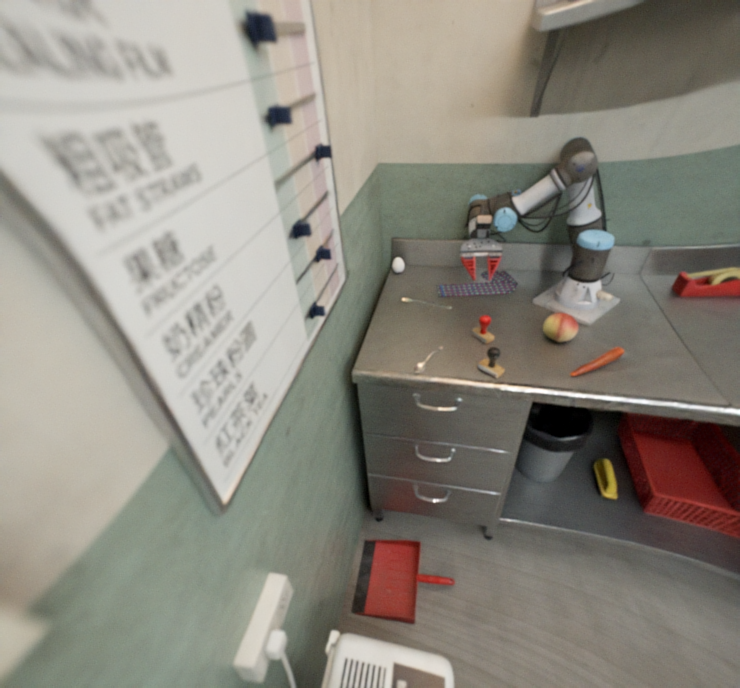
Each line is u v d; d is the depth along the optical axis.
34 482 0.316
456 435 1.141
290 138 0.635
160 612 0.466
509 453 1.147
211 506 0.517
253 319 0.566
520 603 1.370
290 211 0.656
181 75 0.403
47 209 0.291
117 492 0.380
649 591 1.410
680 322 1.154
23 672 0.355
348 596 1.401
